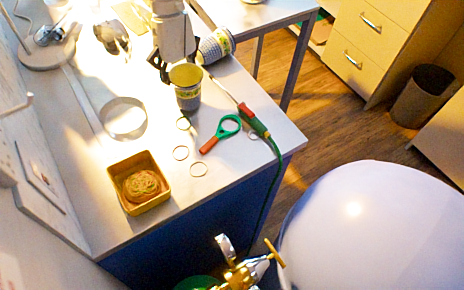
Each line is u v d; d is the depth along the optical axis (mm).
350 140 1961
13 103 660
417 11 1499
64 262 501
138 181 749
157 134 852
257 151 835
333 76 2252
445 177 1836
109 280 762
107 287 705
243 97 934
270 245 724
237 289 655
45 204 524
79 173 782
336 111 2082
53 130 847
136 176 757
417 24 1542
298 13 1224
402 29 1602
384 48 1738
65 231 562
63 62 970
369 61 1862
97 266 711
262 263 690
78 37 1046
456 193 636
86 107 892
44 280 391
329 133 1984
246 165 811
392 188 629
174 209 741
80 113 880
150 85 945
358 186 662
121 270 826
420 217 581
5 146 436
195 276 813
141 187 743
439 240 559
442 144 1687
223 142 847
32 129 715
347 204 644
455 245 558
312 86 2193
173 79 844
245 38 1186
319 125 2015
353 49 1925
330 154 1901
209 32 1084
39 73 954
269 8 1230
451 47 1961
